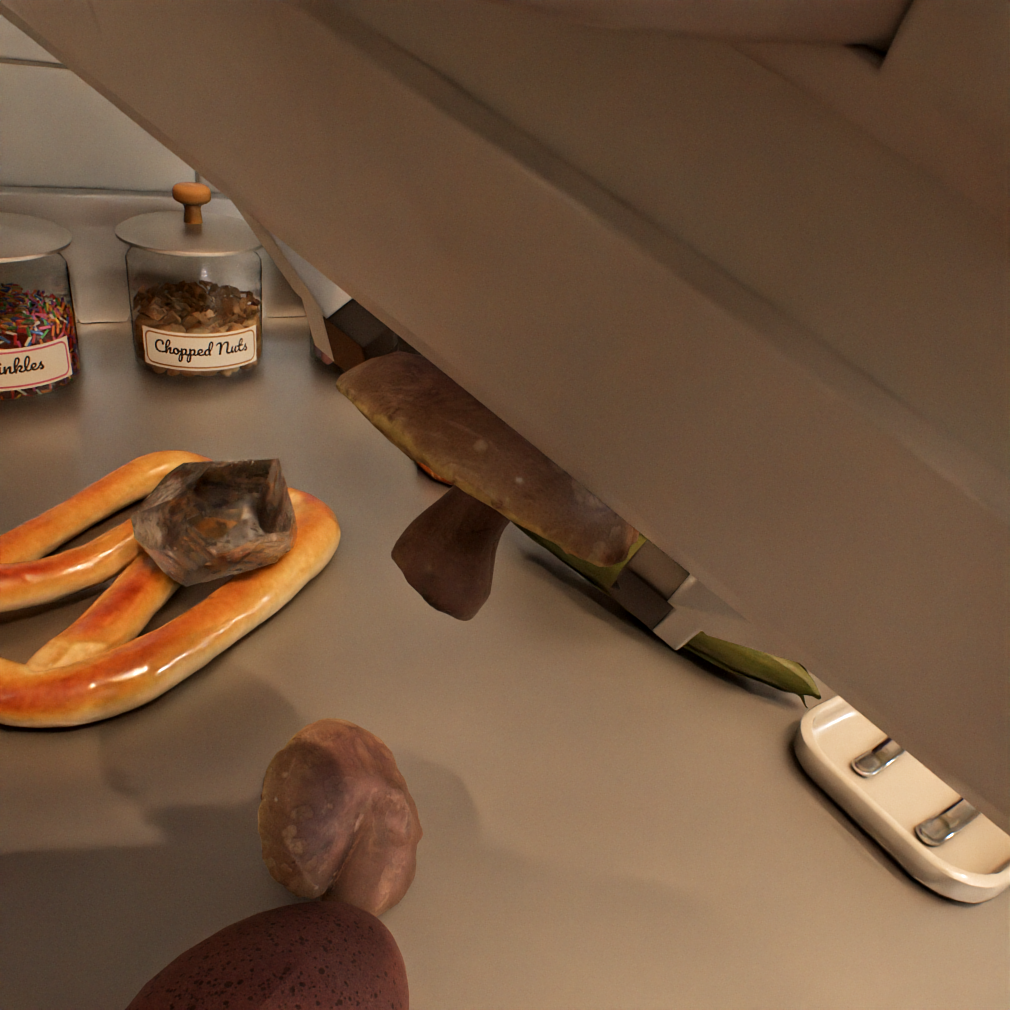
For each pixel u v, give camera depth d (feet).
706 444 0.205
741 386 0.180
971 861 0.874
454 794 0.872
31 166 1.699
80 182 1.758
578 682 1.052
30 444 1.348
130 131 1.749
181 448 1.409
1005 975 0.776
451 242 0.222
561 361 0.226
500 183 0.188
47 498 1.223
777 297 0.165
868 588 0.200
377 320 0.425
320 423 1.566
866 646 0.219
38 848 0.745
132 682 0.874
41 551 1.080
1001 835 0.912
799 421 0.175
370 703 0.967
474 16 0.167
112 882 0.728
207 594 1.091
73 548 1.040
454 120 0.184
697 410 0.198
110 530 1.067
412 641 1.073
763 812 0.911
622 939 0.756
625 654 1.114
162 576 1.034
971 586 0.172
